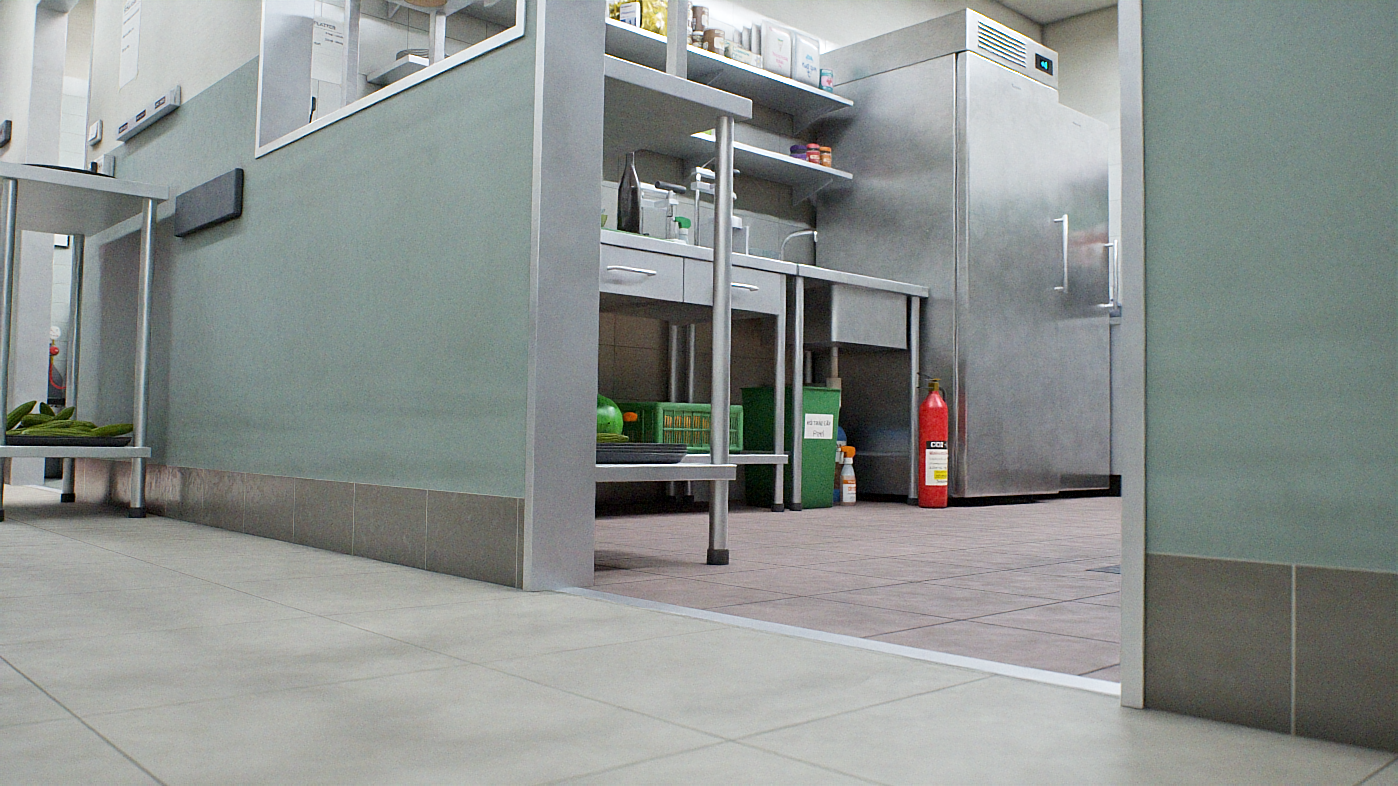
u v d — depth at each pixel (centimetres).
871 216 474.8
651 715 100.1
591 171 189.0
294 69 279.6
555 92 184.2
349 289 232.6
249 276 274.5
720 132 226.5
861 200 479.2
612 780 80.7
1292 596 95.2
